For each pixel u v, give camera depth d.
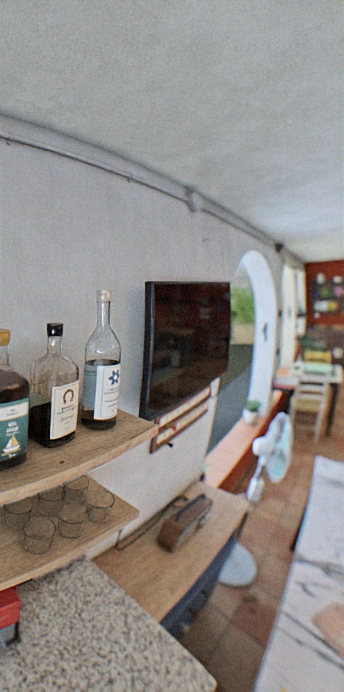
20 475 0.364
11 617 0.318
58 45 0.407
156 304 0.697
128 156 0.825
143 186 0.870
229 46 0.308
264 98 0.402
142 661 0.212
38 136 0.685
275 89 0.361
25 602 0.432
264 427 1.763
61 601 0.425
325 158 0.526
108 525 0.428
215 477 1.211
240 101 0.444
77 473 0.380
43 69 0.476
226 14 0.247
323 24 0.176
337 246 1.981
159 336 0.695
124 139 0.723
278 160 0.642
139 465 0.763
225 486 1.257
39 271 0.641
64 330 0.657
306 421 1.844
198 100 0.488
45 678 0.210
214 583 0.572
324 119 0.373
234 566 0.701
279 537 0.752
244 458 1.450
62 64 0.457
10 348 0.589
